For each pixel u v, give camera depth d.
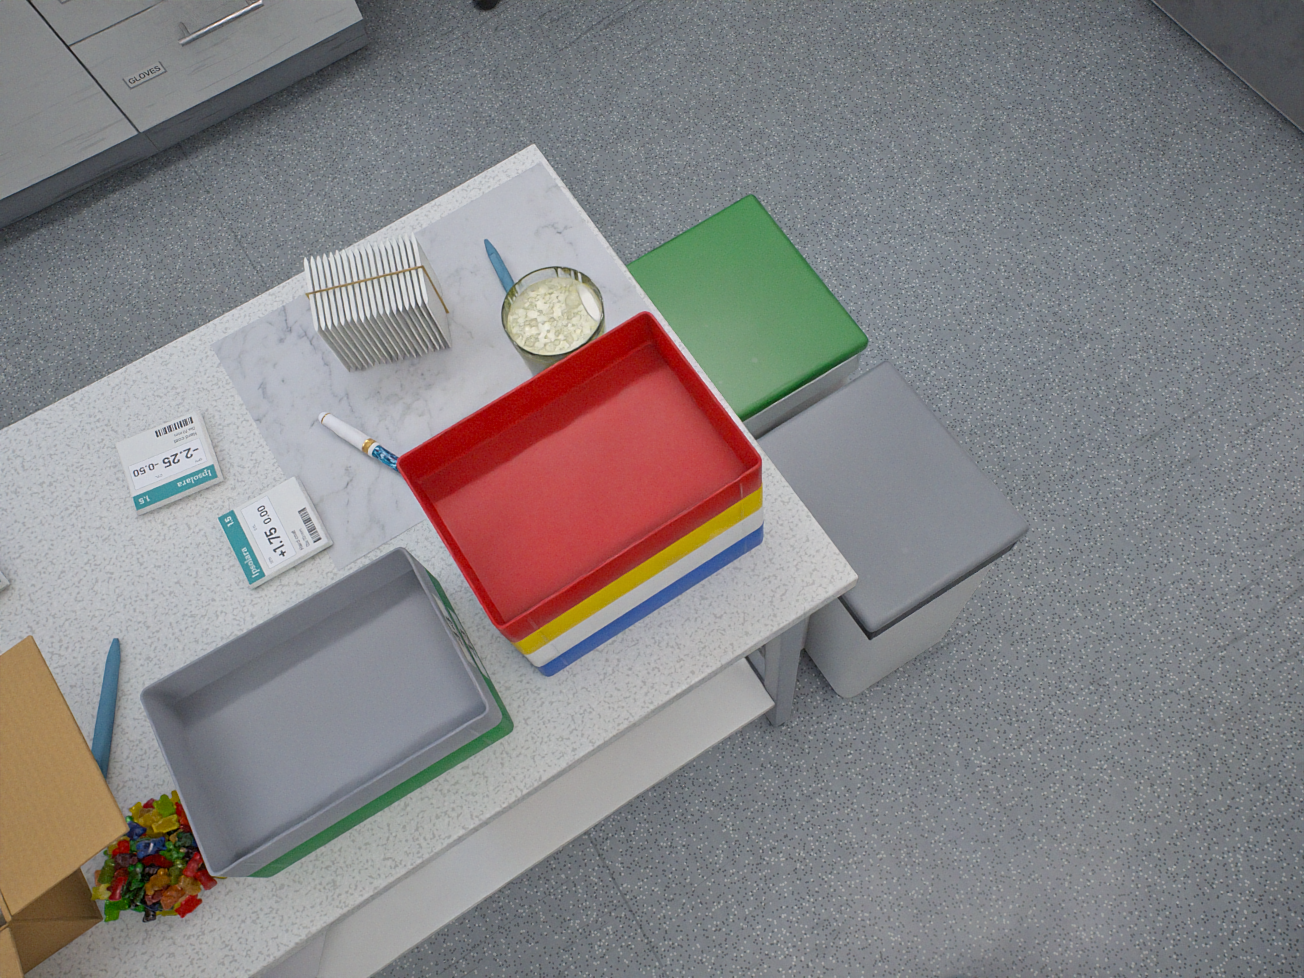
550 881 1.720
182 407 1.091
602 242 1.116
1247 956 1.602
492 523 0.860
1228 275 1.984
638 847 1.725
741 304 1.421
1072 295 2.000
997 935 1.636
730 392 1.377
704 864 1.707
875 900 1.666
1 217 2.249
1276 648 1.747
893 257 2.065
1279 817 1.661
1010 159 2.116
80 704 0.990
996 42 2.215
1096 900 1.641
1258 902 1.624
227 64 2.155
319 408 1.076
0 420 2.114
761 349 1.394
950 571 1.267
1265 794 1.673
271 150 2.291
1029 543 1.842
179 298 2.180
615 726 0.937
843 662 1.549
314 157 2.275
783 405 1.415
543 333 0.911
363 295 1.019
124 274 2.211
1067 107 2.144
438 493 0.874
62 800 0.839
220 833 0.880
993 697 1.756
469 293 1.108
